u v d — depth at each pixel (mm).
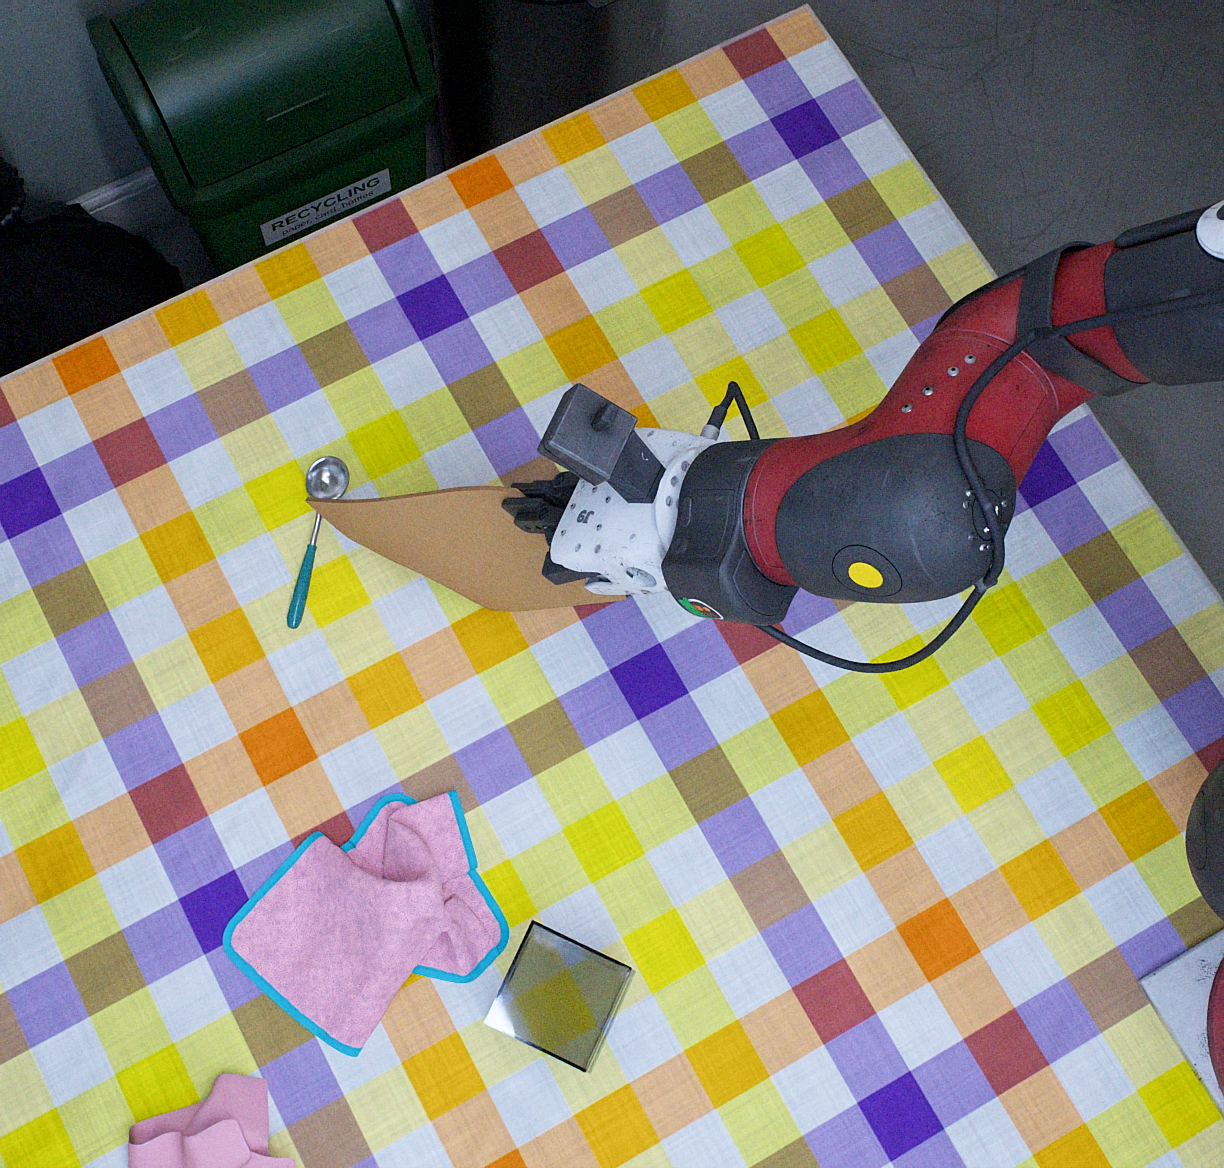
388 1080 1117
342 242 1315
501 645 1215
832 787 1188
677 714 1202
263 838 1166
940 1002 1142
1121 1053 1135
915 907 1162
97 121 1921
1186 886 1172
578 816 1177
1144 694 1215
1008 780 1192
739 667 1214
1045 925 1161
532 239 1320
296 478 1252
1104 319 759
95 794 1173
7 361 1811
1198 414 2098
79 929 1143
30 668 1200
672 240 1323
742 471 855
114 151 1987
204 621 1215
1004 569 1243
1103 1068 1131
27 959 1136
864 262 1321
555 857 1167
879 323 1305
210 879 1156
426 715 1197
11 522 1235
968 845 1177
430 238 1318
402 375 1280
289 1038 1124
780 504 821
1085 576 1243
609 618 1223
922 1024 1138
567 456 882
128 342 1283
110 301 1819
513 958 1145
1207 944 1148
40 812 1168
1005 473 792
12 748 1182
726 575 845
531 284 1308
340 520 1169
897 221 1334
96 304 1810
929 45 2261
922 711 1207
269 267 1307
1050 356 813
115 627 1212
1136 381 819
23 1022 1123
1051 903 1166
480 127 1904
